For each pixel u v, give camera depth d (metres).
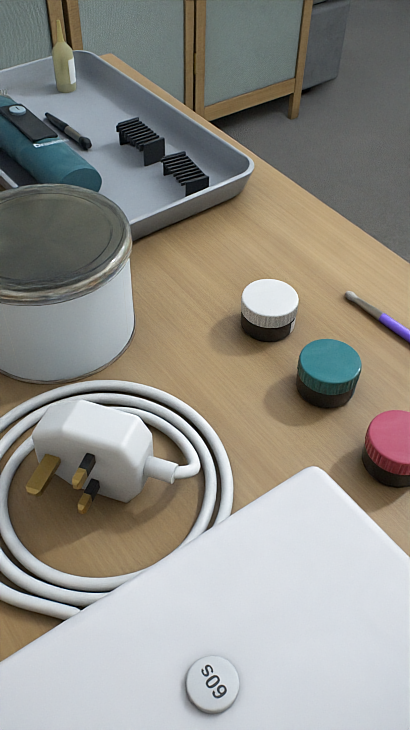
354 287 0.476
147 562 0.335
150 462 0.339
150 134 0.563
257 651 0.214
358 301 0.460
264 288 0.437
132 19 1.774
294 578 0.230
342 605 0.224
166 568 0.232
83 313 0.380
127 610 0.222
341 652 0.214
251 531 0.242
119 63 0.707
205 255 0.497
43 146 0.524
